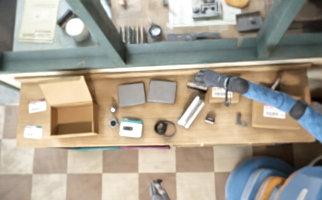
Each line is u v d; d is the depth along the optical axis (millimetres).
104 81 1821
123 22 1945
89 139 1760
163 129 1670
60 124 1797
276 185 1858
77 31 1730
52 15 1868
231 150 2520
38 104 1842
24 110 1846
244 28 1838
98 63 1639
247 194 2075
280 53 1529
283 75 1699
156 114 1742
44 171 2677
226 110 1698
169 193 2511
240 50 1557
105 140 1748
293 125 1552
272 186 1849
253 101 1657
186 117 1614
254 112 1604
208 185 2486
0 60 1690
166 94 1736
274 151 2477
